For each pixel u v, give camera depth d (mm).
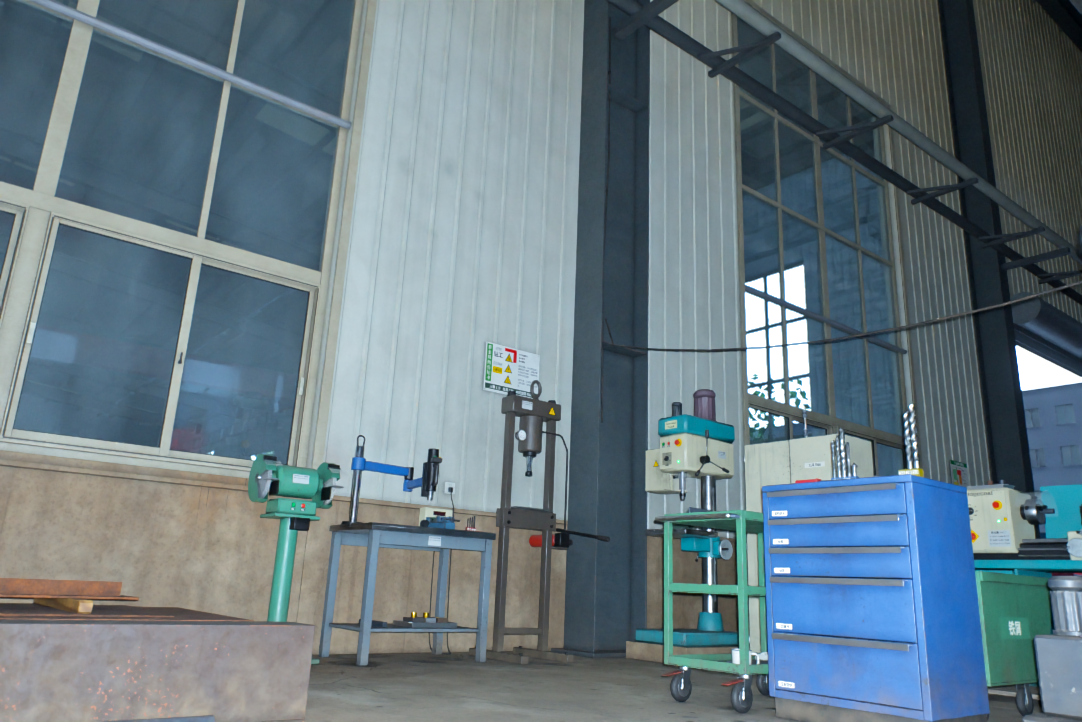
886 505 3093
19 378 4460
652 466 6419
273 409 5389
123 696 2462
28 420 4461
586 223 6916
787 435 8978
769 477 5894
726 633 5751
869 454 5728
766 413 8809
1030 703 3644
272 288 5547
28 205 4644
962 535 3208
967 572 3175
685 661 3598
